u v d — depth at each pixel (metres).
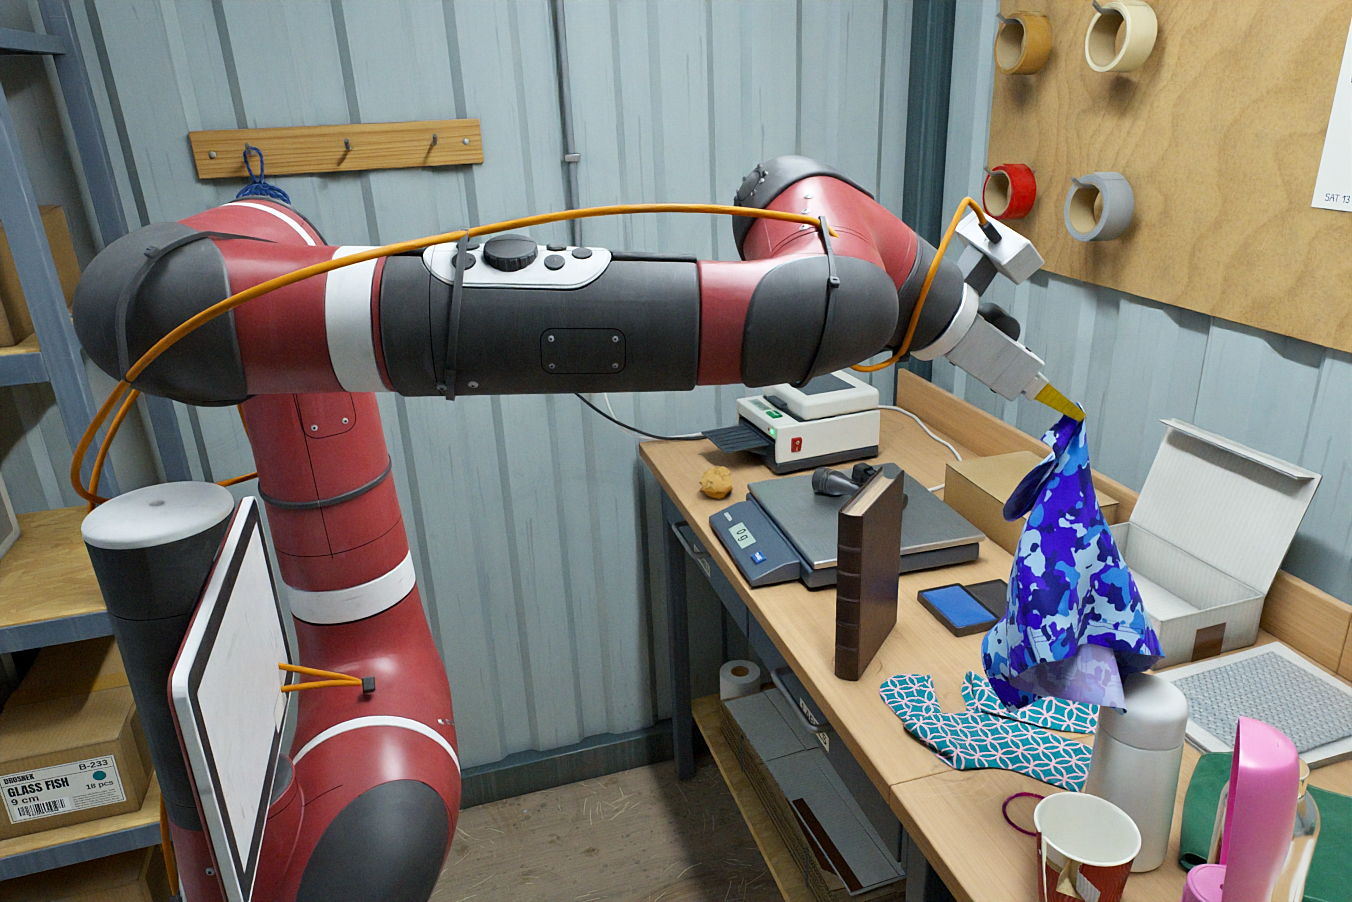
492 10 1.748
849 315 0.568
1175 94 1.416
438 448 2.003
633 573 2.247
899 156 2.095
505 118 1.817
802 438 1.849
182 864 0.643
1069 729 1.130
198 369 0.543
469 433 2.029
